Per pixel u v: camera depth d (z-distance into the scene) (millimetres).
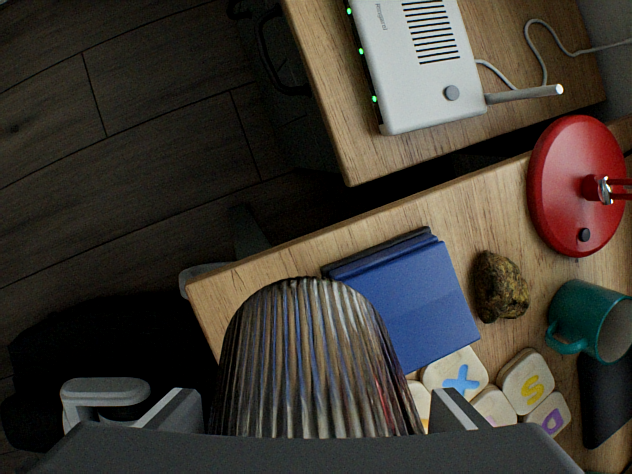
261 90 1010
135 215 1103
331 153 613
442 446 74
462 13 526
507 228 473
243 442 77
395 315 404
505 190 465
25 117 1000
